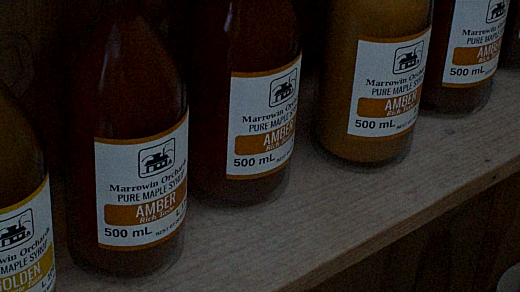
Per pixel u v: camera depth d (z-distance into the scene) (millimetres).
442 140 894
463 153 882
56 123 818
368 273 1215
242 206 816
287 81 756
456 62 880
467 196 862
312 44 965
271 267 767
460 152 882
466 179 856
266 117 761
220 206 814
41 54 777
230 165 779
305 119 905
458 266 1348
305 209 817
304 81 948
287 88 760
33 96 791
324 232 799
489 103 939
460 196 855
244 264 768
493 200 1325
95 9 790
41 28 766
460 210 1283
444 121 914
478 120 918
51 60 786
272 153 783
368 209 821
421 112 922
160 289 744
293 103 777
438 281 1333
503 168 879
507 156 882
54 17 769
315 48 970
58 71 795
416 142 889
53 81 796
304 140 883
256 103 751
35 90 789
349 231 801
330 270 784
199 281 752
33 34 764
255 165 781
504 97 947
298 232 797
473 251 1355
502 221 1368
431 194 839
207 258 770
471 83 894
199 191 826
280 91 756
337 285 1185
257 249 781
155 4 825
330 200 827
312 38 961
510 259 1437
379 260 1217
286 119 776
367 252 804
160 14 833
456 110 928
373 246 806
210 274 758
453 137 898
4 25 744
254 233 794
